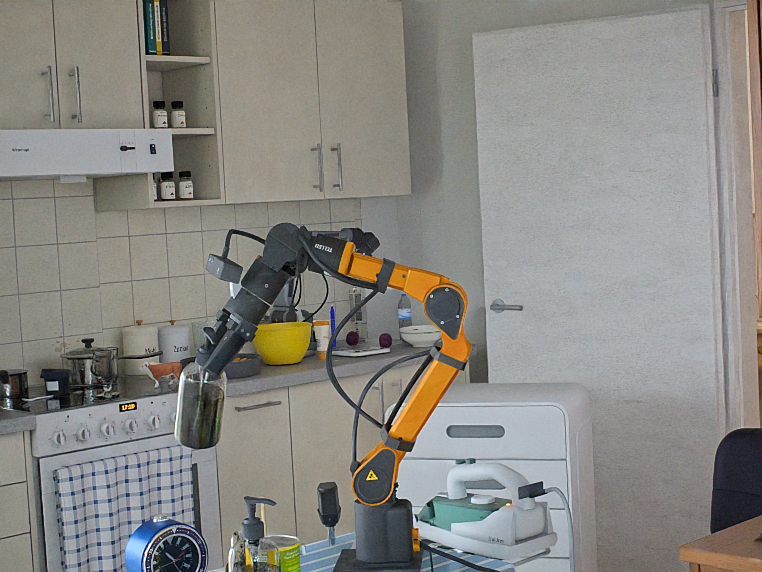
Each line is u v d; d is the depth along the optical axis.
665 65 4.449
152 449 3.965
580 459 3.858
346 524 4.597
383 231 5.504
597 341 4.666
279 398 4.394
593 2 4.766
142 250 4.707
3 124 3.990
